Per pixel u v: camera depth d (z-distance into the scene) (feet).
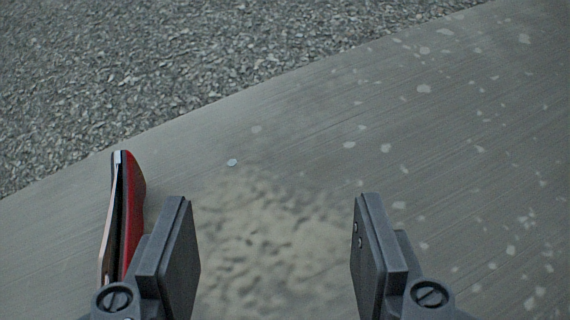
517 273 0.747
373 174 0.932
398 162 0.942
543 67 1.070
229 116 1.092
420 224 0.844
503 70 1.078
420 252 0.808
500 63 1.096
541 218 0.807
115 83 5.413
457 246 0.803
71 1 7.284
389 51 1.170
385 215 0.387
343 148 0.985
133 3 6.715
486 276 0.756
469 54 1.130
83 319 0.305
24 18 7.315
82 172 1.046
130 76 5.478
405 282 0.322
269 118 1.070
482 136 0.955
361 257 0.398
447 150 0.944
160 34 5.964
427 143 0.963
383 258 0.334
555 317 0.679
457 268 0.776
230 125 1.073
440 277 0.771
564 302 0.692
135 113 5.000
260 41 5.516
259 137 1.037
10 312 0.822
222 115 1.098
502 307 0.714
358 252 0.415
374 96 1.071
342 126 1.025
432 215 0.853
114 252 0.782
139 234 0.870
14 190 4.557
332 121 1.038
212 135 1.060
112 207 0.811
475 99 1.026
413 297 0.310
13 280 0.873
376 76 1.115
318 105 1.076
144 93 5.212
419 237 0.828
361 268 0.398
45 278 0.869
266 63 5.239
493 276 0.753
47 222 0.964
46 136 5.026
